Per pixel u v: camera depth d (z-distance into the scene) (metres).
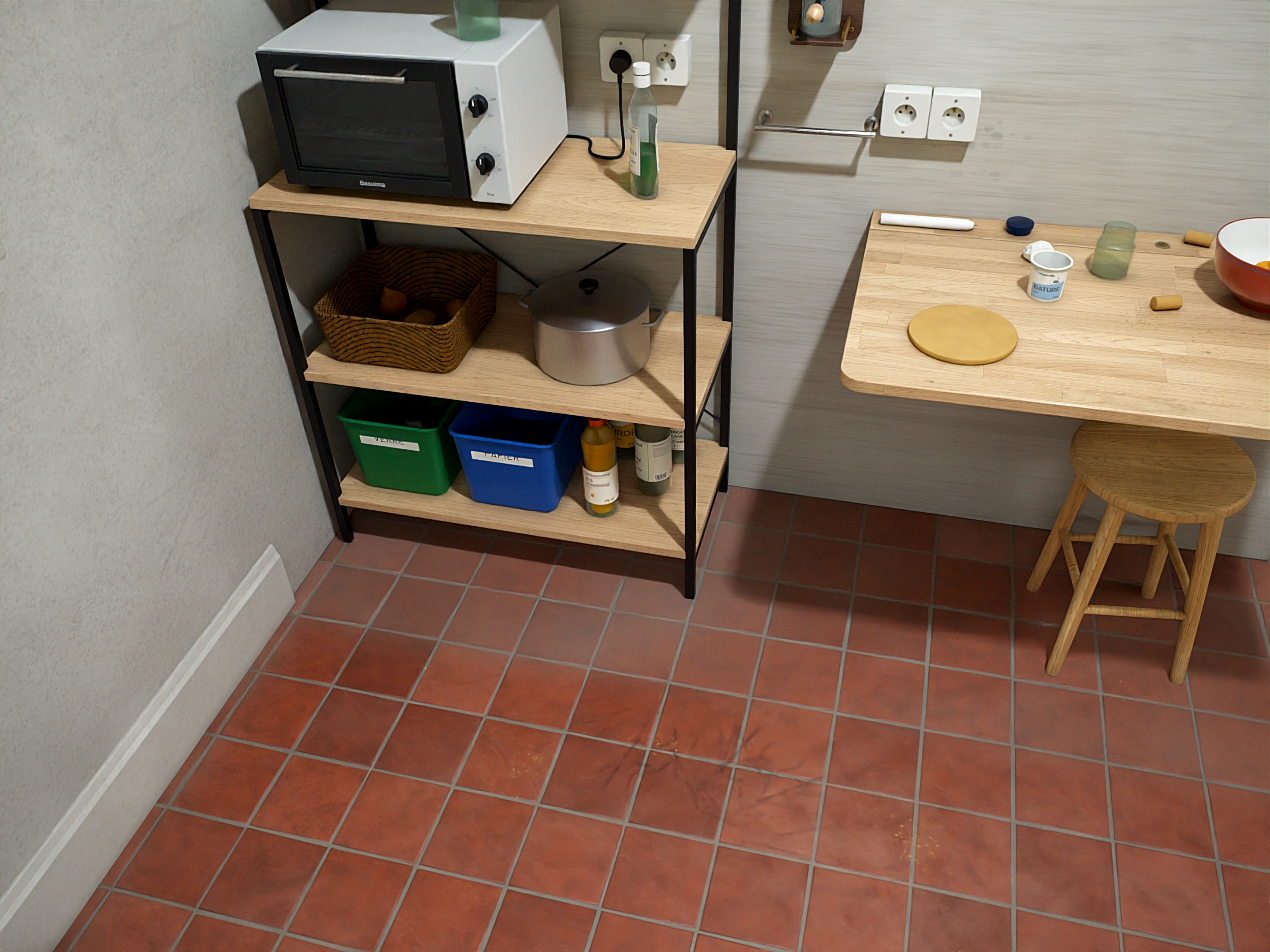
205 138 1.893
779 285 2.267
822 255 2.199
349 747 2.076
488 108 1.781
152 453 1.872
